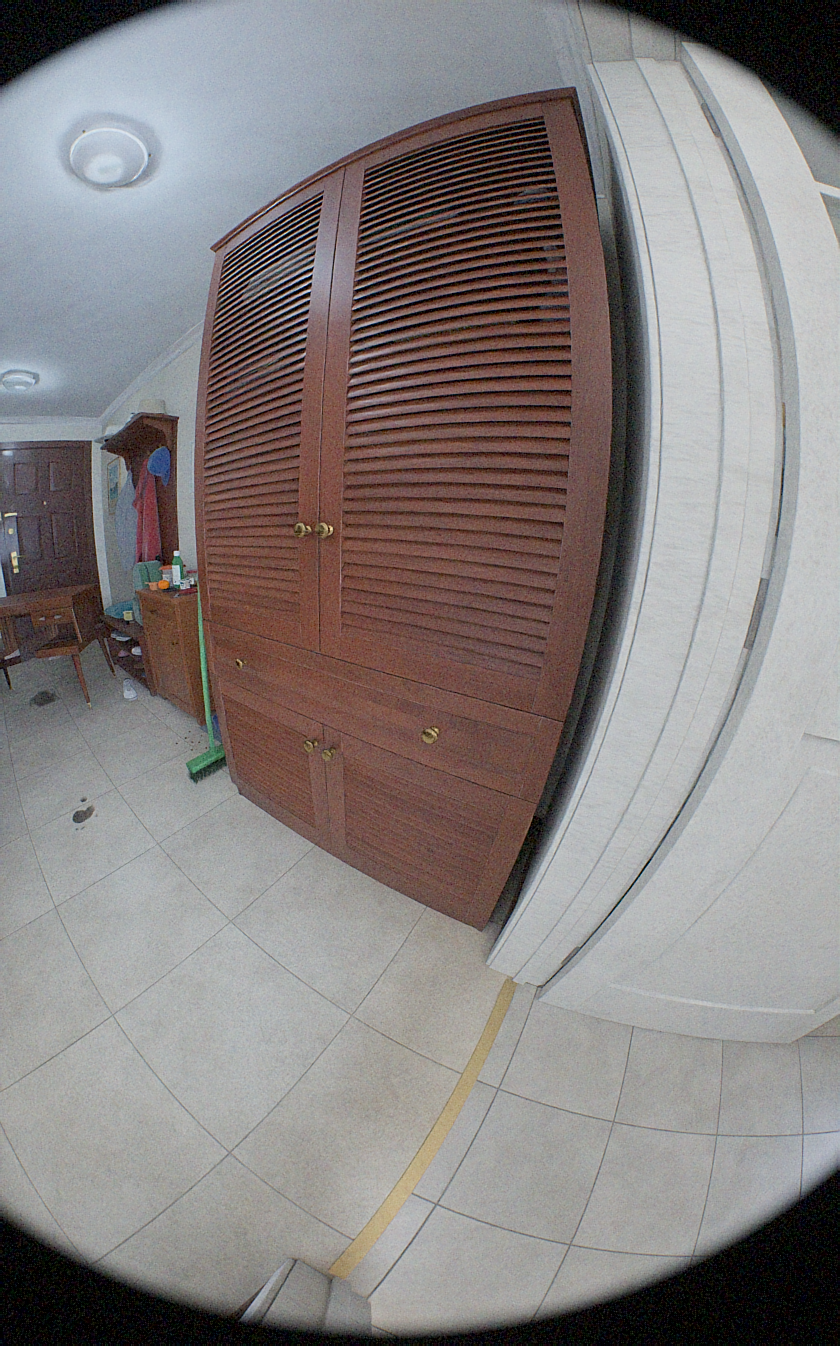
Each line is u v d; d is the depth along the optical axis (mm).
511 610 546
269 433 713
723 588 299
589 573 462
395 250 463
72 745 1438
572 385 385
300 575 764
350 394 574
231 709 1117
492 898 738
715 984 347
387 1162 253
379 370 540
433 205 481
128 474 2116
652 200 153
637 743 412
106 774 1299
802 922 246
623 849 443
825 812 232
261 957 716
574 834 497
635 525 499
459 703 642
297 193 433
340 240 452
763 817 294
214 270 637
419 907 915
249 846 1091
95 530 2770
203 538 939
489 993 643
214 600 995
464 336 436
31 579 2312
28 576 2274
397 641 683
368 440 587
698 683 340
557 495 459
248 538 842
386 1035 545
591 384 371
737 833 311
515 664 574
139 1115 240
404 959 750
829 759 230
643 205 164
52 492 2268
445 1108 368
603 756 444
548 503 466
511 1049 491
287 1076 425
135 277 804
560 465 440
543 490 471
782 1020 239
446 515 566
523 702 574
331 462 638
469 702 630
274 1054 471
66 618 1610
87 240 486
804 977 227
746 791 299
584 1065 412
